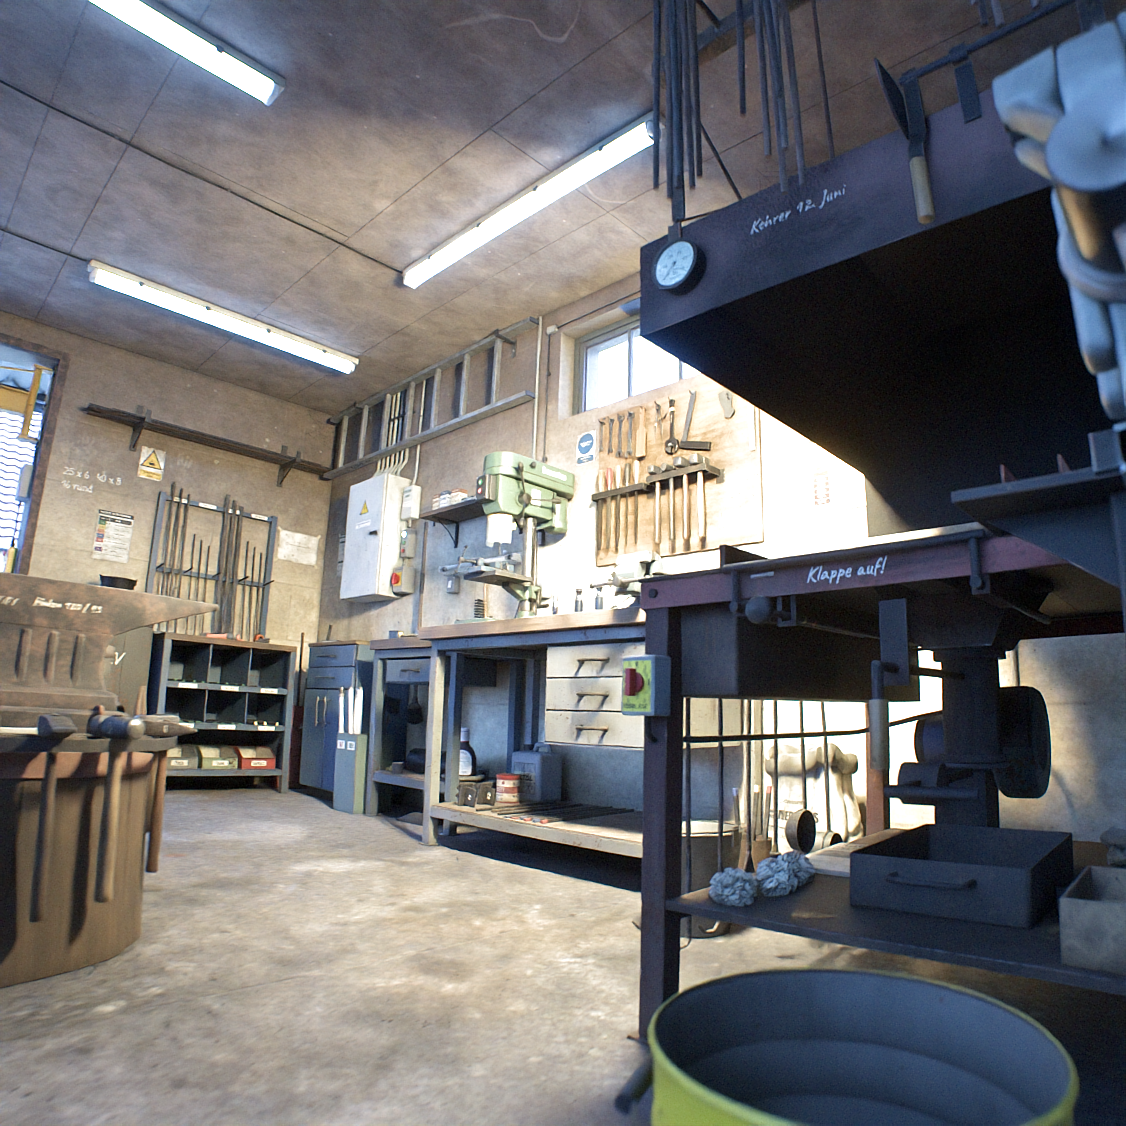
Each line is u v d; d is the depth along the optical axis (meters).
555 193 2.840
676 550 3.071
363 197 2.994
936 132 1.067
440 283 3.662
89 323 3.972
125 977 1.274
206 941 1.518
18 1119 0.826
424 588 4.277
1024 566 0.896
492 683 3.562
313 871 2.283
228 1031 1.096
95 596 1.562
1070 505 0.707
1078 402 1.818
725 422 3.014
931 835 1.419
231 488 4.745
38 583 1.477
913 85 1.085
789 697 1.340
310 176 2.853
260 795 4.031
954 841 1.386
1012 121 0.581
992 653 1.241
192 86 2.365
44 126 2.514
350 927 1.716
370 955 1.523
